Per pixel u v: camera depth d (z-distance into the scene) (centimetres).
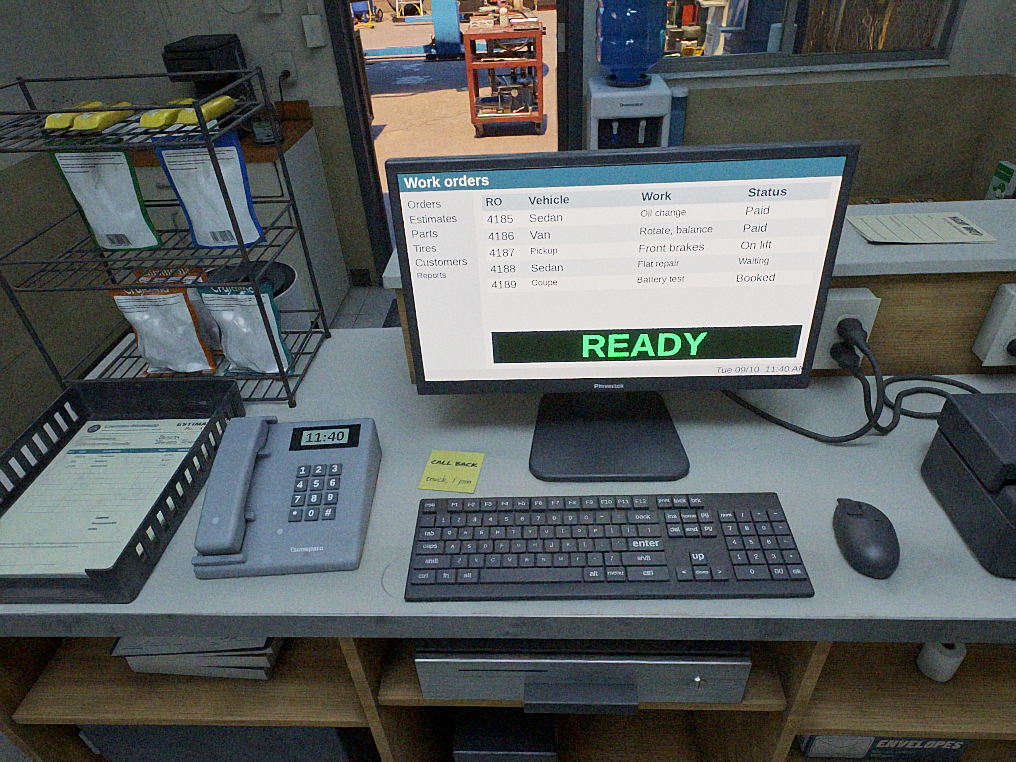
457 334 79.7
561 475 83.9
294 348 114.8
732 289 75.1
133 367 112.4
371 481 82.7
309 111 288.9
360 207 315.7
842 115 282.4
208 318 108.6
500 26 528.1
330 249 312.1
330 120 292.3
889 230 94.1
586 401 91.9
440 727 131.2
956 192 300.1
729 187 69.2
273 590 73.1
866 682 90.4
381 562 75.5
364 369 108.3
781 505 77.2
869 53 272.1
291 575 74.6
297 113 289.4
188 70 249.1
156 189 262.1
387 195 451.6
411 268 75.5
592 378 82.1
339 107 288.8
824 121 284.2
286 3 265.9
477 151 524.9
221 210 94.4
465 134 567.5
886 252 89.0
